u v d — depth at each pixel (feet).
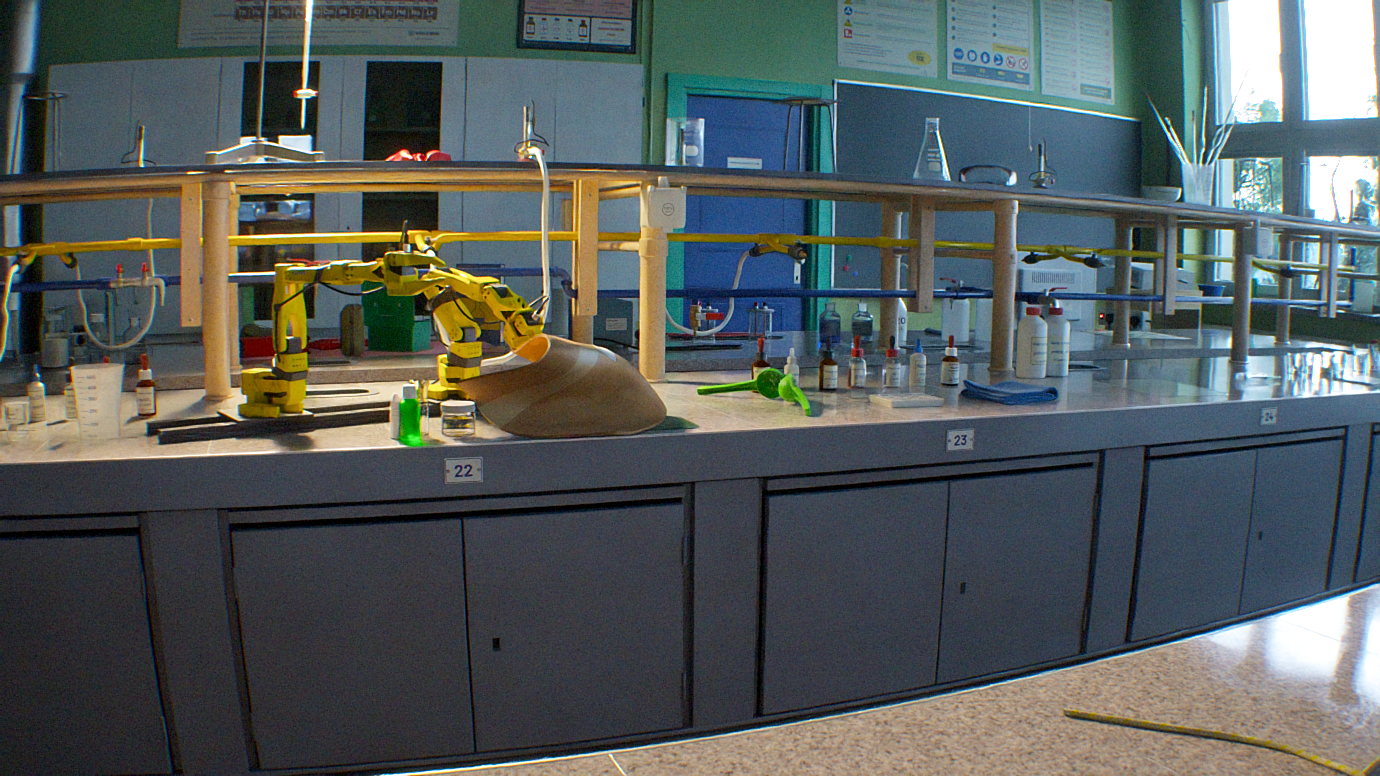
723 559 6.265
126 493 4.867
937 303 21.546
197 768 5.220
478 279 6.251
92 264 14.468
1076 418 7.035
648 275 7.972
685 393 7.536
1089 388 8.212
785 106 19.943
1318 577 8.526
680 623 6.214
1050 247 10.522
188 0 15.439
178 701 5.148
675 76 18.819
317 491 5.259
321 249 15.871
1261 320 20.517
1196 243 22.626
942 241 10.036
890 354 7.984
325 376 8.531
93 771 4.980
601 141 17.348
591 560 5.960
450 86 16.289
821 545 6.501
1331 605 2.993
